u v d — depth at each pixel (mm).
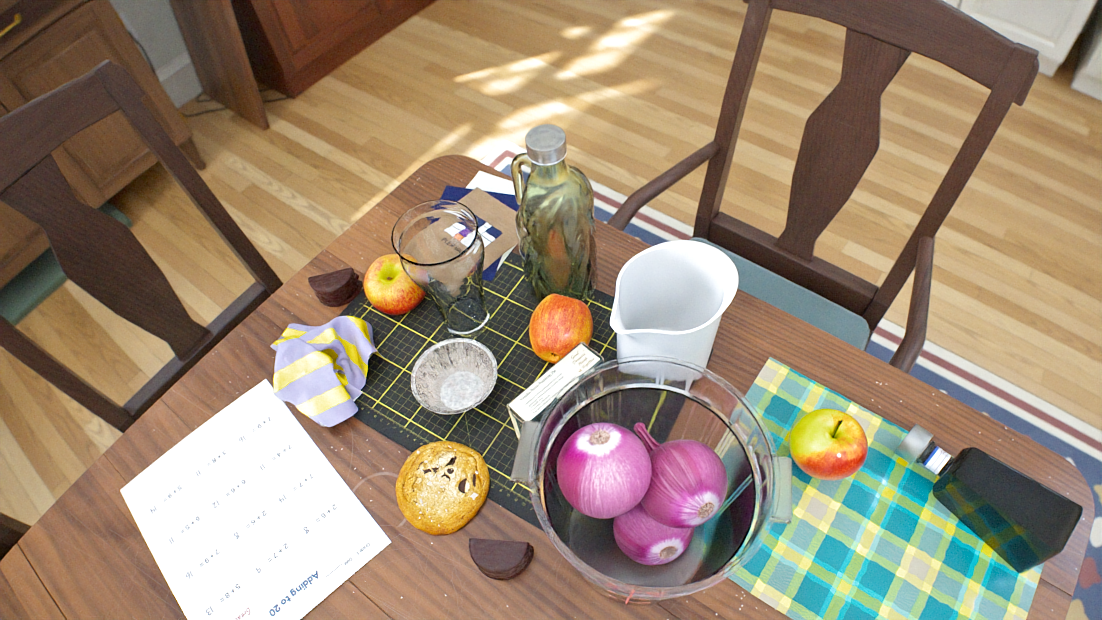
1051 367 1533
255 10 1979
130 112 850
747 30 920
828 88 2197
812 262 1136
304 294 817
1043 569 577
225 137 2217
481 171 929
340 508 652
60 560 625
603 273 812
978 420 672
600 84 2260
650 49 2371
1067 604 555
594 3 2581
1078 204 1845
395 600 599
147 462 690
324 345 707
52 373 876
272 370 753
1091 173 1922
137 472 684
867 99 886
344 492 663
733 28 2433
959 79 2213
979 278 1702
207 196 990
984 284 1689
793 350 734
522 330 765
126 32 1641
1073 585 565
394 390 727
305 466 680
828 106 931
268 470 678
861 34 833
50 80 1526
